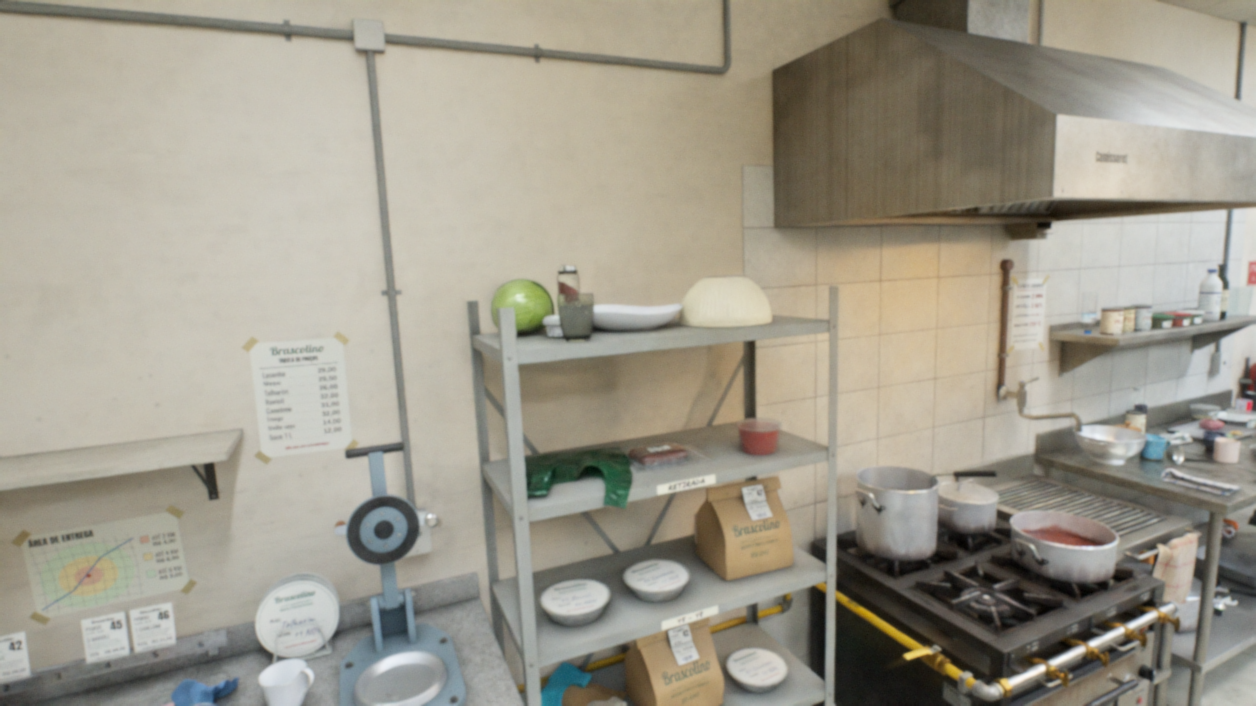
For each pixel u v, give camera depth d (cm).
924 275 238.7
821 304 220.1
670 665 170.2
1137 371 305.7
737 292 160.4
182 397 146.9
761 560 173.6
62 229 134.1
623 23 179.8
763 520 175.6
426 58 159.8
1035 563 191.9
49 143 131.5
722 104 195.9
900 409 241.9
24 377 134.4
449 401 172.5
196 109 141.4
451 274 168.7
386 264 159.9
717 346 205.6
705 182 196.7
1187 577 214.4
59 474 120.6
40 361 135.2
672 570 169.8
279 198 150.3
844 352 227.0
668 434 190.8
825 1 207.0
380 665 138.8
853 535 230.3
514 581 175.4
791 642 233.2
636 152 186.1
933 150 149.1
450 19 161.0
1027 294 264.4
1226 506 216.5
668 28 185.6
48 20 129.0
